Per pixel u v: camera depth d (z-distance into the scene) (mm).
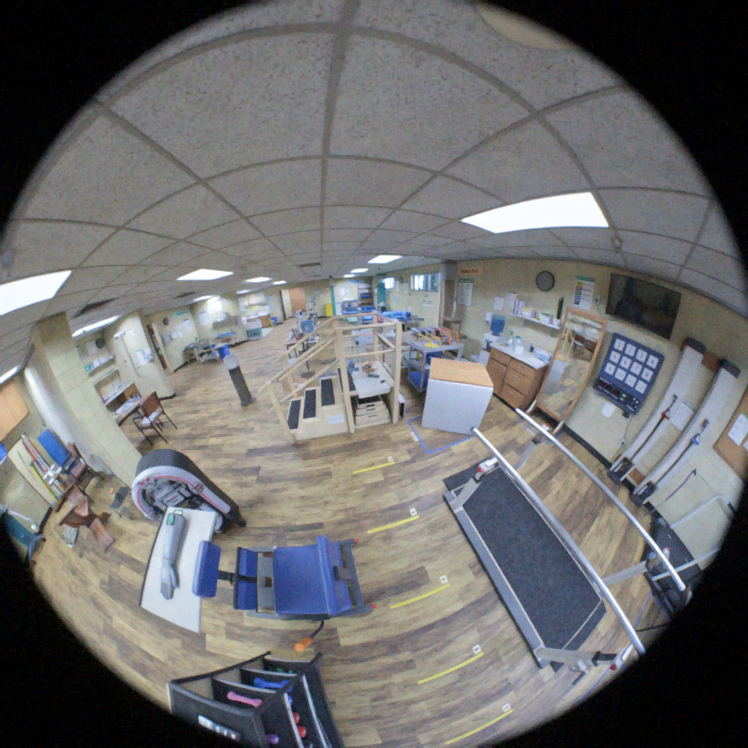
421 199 895
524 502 1106
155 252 666
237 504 1300
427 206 999
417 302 5827
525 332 2341
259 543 1003
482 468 916
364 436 2220
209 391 3344
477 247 2021
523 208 660
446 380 1886
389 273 7631
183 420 2386
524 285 2122
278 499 1428
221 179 380
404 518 1275
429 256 3263
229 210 678
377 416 2379
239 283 4375
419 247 2489
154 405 1734
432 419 2183
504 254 2070
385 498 1469
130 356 2184
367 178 659
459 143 310
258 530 1110
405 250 2784
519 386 2134
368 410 2326
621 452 790
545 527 812
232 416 2578
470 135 248
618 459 799
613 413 985
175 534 356
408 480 1625
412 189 768
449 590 667
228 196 535
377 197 898
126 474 819
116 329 1769
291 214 1015
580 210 357
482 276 2952
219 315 6237
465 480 1497
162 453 713
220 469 1643
